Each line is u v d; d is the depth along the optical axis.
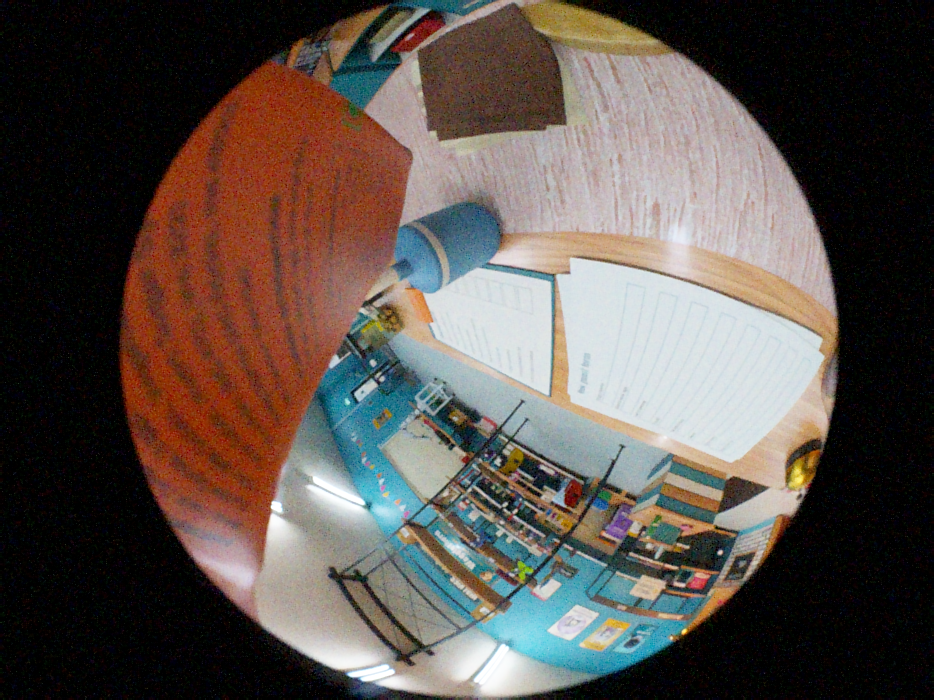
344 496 3.205
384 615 0.912
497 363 0.403
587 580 1.711
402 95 0.130
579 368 0.262
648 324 0.160
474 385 3.435
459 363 3.256
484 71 0.075
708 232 0.080
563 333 0.252
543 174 0.142
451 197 0.221
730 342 0.100
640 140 0.072
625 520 2.029
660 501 0.977
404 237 0.162
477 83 0.088
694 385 0.148
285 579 0.523
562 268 0.197
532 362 0.326
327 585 0.881
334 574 1.112
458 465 4.232
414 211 0.280
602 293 0.178
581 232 0.159
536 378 0.346
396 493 3.896
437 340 0.546
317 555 1.248
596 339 0.216
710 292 0.100
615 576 1.567
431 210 0.257
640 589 0.571
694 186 0.067
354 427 5.757
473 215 0.180
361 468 4.564
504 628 1.269
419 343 4.008
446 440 4.032
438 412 5.469
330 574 1.065
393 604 1.223
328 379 7.765
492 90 0.090
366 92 0.685
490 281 0.275
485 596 1.037
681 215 0.089
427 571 2.422
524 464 3.833
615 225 0.133
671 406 0.183
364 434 5.456
